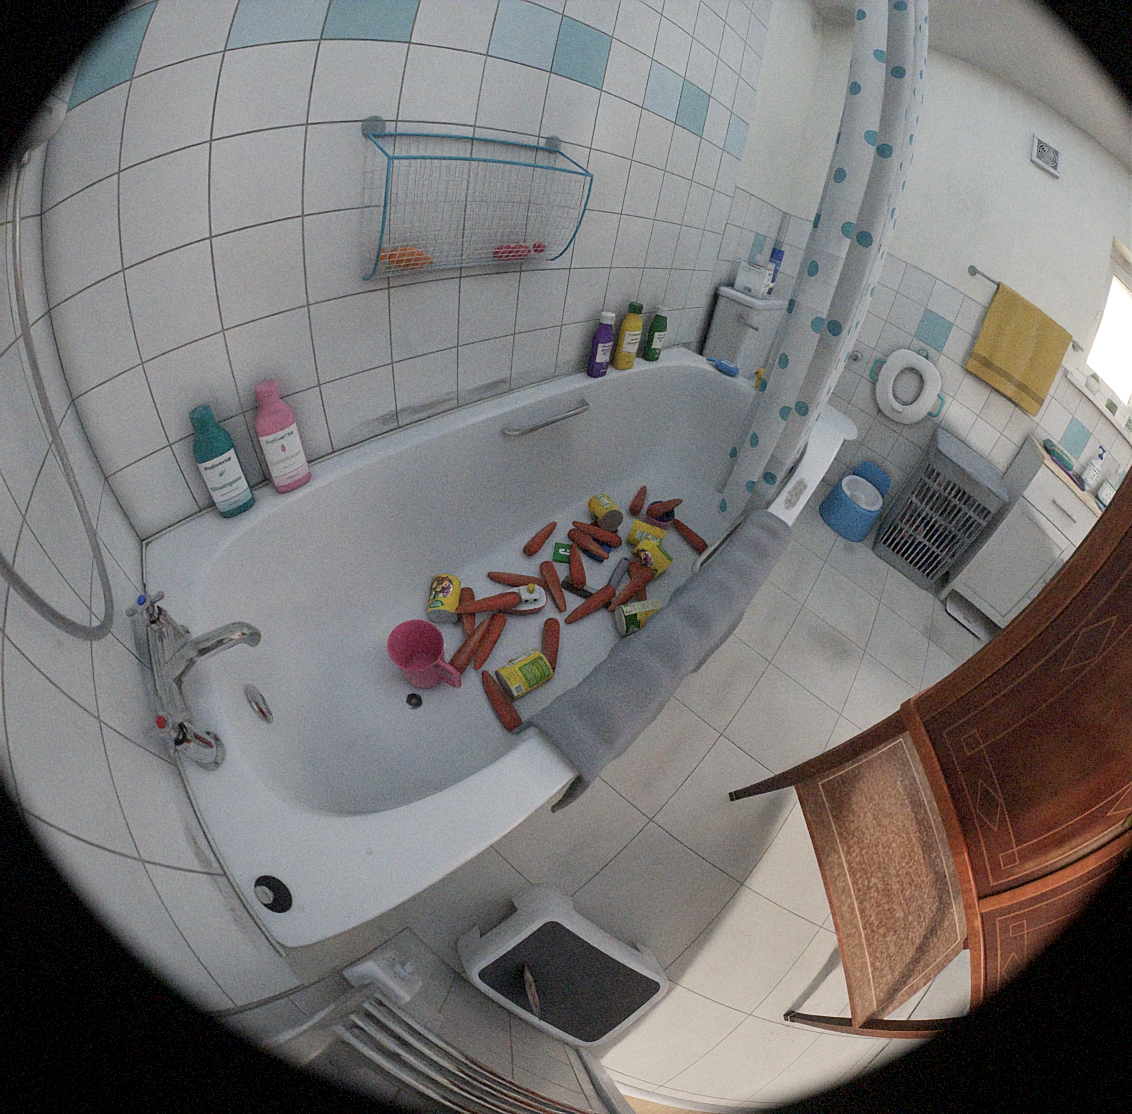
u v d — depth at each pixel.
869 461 1.734
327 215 0.460
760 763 0.847
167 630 0.310
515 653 0.899
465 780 0.352
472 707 0.774
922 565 1.423
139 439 0.375
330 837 0.252
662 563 1.099
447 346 0.786
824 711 0.973
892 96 0.334
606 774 0.807
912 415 1.460
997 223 0.844
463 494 0.958
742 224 1.341
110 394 0.304
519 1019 0.258
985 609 1.177
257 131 0.290
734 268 1.488
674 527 1.320
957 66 0.520
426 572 0.964
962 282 1.096
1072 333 0.745
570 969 0.314
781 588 1.350
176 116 0.171
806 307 0.600
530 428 0.963
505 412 0.933
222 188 0.306
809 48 0.898
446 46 0.379
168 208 0.255
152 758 0.183
